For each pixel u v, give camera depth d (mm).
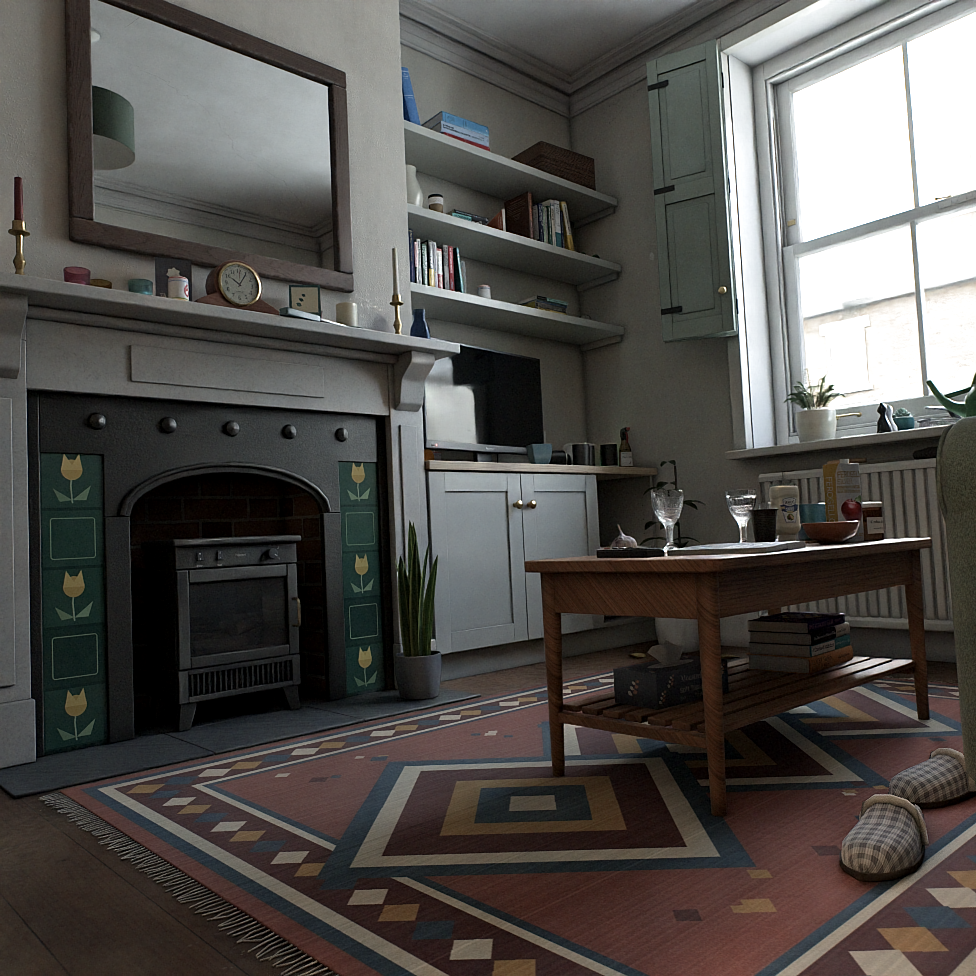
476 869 1261
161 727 2376
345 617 2711
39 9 2225
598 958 981
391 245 2958
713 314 3388
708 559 1431
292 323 2441
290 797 1665
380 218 2934
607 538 4001
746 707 1643
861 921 1042
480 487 3091
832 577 1780
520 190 3759
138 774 1891
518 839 1377
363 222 2884
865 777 1620
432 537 2922
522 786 1666
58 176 2226
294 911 1146
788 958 961
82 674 2169
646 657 3302
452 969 972
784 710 1633
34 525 2111
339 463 2739
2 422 2047
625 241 3953
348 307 2659
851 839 1204
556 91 4089
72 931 1130
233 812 1587
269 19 2694
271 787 1740
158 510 2627
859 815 1294
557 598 1731
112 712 2204
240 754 2031
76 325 2191
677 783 1638
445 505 2973
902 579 2021
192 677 2334
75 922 1157
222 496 2772
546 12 3506
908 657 2979
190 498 2699
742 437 3436
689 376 3687
